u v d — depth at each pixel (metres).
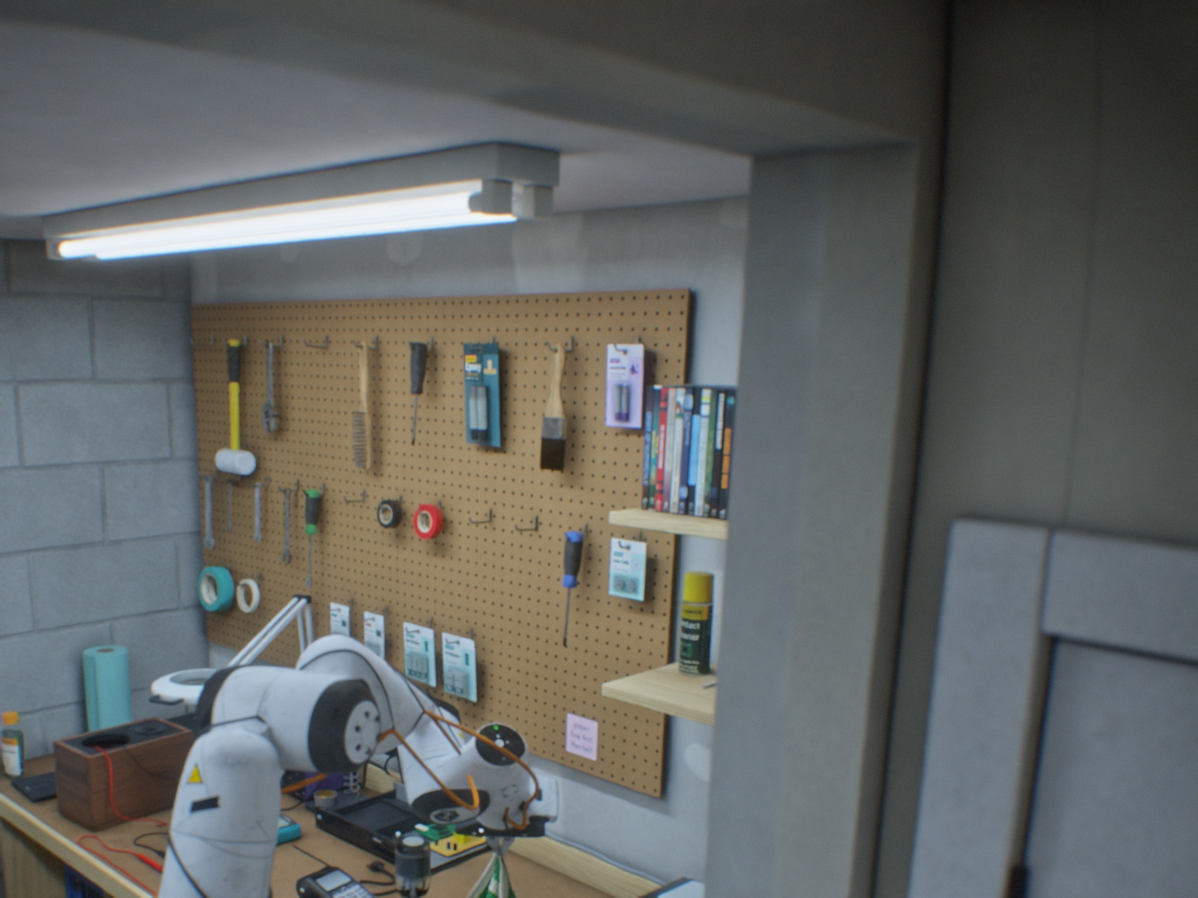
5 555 2.844
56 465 2.890
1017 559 0.715
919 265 0.726
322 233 1.751
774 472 0.810
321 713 1.230
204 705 1.294
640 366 1.970
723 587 0.855
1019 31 0.668
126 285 2.928
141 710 3.180
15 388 2.785
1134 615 0.670
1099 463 0.683
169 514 3.128
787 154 0.764
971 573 0.737
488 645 2.409
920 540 0.773
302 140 1.369
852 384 0.758
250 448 2.930
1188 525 0.652
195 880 1.180
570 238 2.112
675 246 1.953
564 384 2.145
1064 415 0.694
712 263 1.907
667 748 2.138
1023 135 0.680
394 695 1.403
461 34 0.476
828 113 0.628
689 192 1.794
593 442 2.117
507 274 2.237
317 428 2.714
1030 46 0.665
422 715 1.494
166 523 3.126
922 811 0.788
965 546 0.737
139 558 3.091
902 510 0.770
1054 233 0.679
